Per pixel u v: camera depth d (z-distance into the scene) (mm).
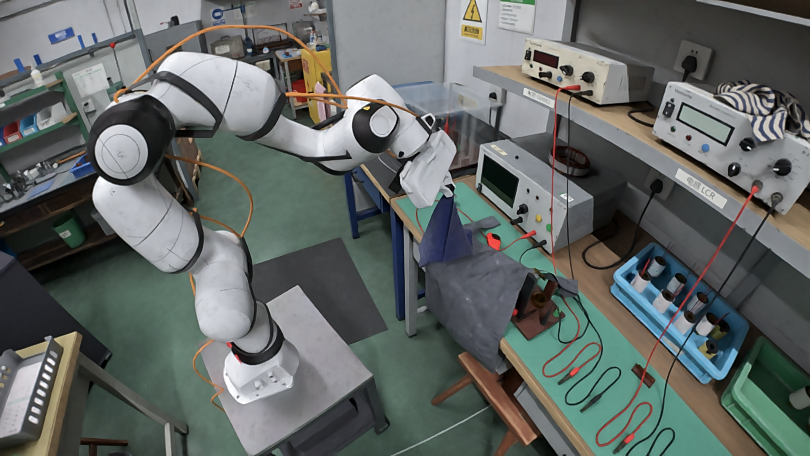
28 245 1720
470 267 776
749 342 524
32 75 1096
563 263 790
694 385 479
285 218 2213
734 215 335
